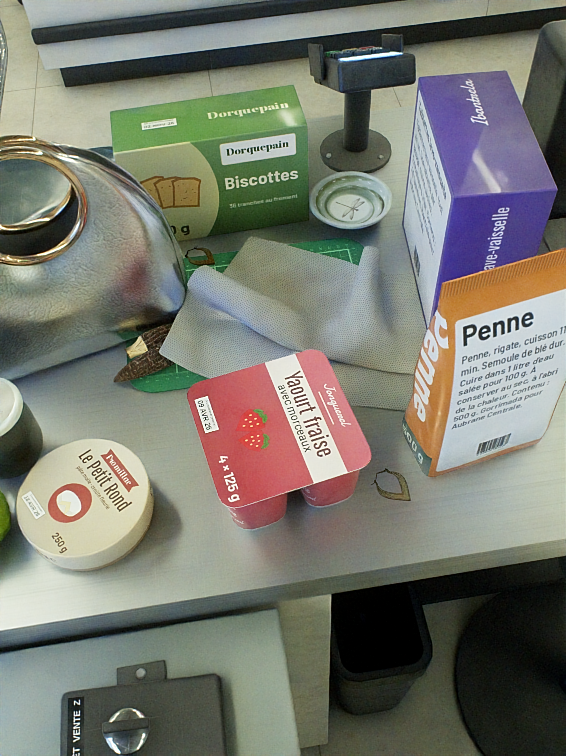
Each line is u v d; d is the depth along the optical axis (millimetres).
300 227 866
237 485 592
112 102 2521
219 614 682
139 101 2518
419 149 733
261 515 616
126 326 745
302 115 776
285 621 724
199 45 2484
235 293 752
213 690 590
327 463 600
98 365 759
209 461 606
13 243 722
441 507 649
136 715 565
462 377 555
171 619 640
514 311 534
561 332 558
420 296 785
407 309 783
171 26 2389
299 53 2613
